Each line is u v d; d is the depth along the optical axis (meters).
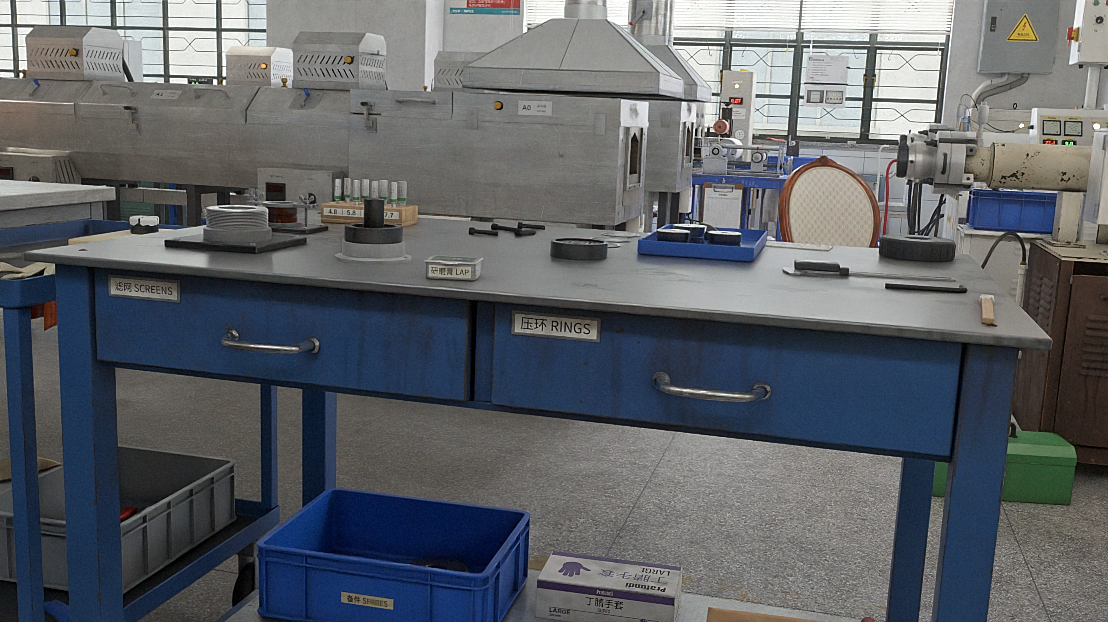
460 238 1.682
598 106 3.597
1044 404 3.266
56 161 4.191
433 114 3.753
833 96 7.980
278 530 1.813
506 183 3.726
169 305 1.335
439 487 3.023
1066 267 3.188
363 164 3.857
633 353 1.186
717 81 8.197
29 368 1.470
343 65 3.971
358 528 2.023
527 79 3.606
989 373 1.083
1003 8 7.338
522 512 1.941
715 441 3.571
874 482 3.219
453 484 3.052
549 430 3.619
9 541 1.838
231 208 1.504
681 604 1.888
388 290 1.217
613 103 3.582
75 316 1.367
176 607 2.238
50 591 1.831
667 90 3.655
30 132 4.264
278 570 1.752
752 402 1.159
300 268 1.297
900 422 1.121
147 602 1.769
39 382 3.966
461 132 3.739
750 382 1.156
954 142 3.498
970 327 1.082
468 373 1.249
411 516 1.993
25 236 2.027
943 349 1.098
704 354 1.165
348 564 1.720
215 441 3.354
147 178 4.240
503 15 8.455
